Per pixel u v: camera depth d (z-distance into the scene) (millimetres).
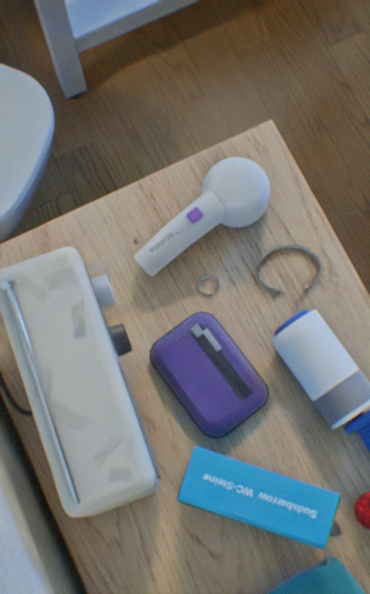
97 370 694
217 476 648
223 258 845
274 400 811
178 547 780
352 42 1920
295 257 844
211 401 791
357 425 763
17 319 696
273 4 1946
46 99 1483
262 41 1923
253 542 780
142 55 1919
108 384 691
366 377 815
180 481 794
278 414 808
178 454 800
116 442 680
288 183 863
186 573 775
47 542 778
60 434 682
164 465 798
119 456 677
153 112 1885
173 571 775
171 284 840
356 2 1944
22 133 1468
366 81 1896
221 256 846
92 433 682
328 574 750
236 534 782
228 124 1876
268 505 642
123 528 785
